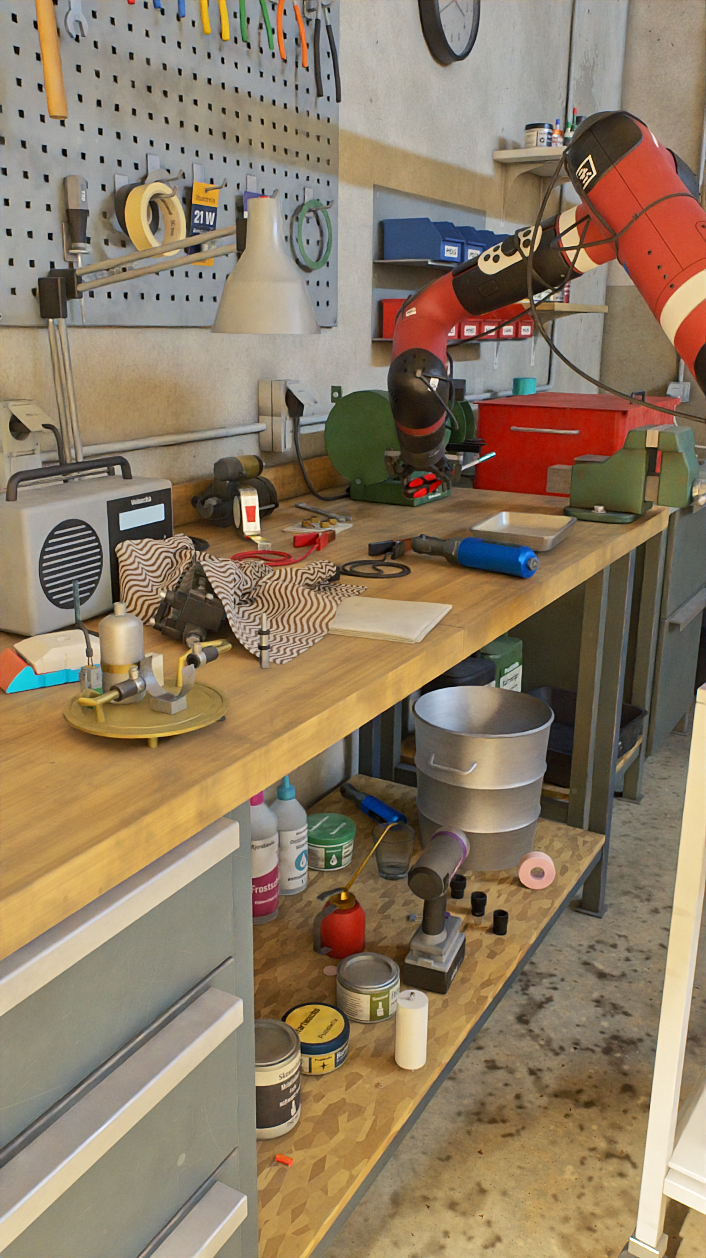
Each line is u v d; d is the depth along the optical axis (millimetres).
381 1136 1392
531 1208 1523
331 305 2136
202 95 1699
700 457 3721
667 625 2739
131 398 1682
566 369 3499
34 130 1416
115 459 1290
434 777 2045
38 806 765
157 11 1583
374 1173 1385
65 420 1507
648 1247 1355
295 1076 1383
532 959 2120
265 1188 1306
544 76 2956
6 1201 696
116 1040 815
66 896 691
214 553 1601
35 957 673
